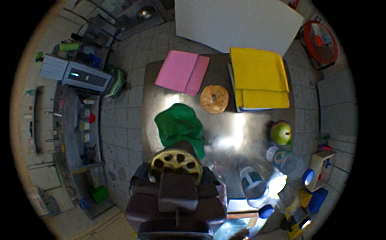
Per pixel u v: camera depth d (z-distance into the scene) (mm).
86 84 950
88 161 1438
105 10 934
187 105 349
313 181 480
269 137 287
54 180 734
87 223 752
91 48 1560
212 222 64
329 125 410
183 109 340
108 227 990
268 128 289
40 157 552
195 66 354
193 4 615
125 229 1114
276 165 206
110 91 1290
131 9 1166
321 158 465
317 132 662
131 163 1426
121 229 1077
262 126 296
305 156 730
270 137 263
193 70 355
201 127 343
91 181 1357
